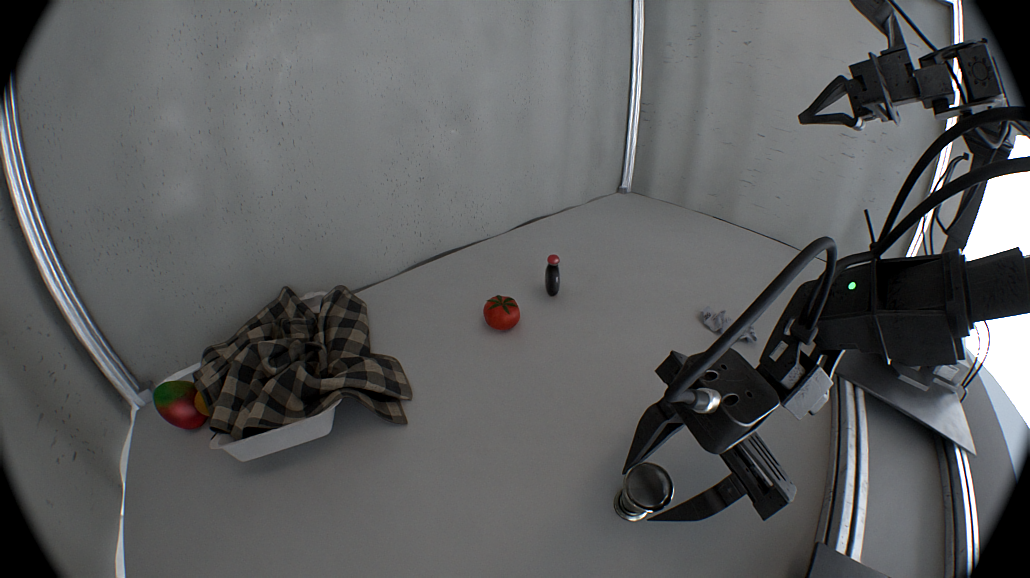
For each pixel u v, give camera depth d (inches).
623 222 33.53
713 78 28.55
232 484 8.21
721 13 23.09
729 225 34.39
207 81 9.19
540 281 22.78
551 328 18.21
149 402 10.17
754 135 28.11
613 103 36.02
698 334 17.10
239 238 14.40
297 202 16.58
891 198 16.66
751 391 4.39
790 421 10.70
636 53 33.39
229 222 13.60
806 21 16.03
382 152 19.08
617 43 31.48
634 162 43.20
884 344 3.56
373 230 21.03
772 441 10.08
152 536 4.27
